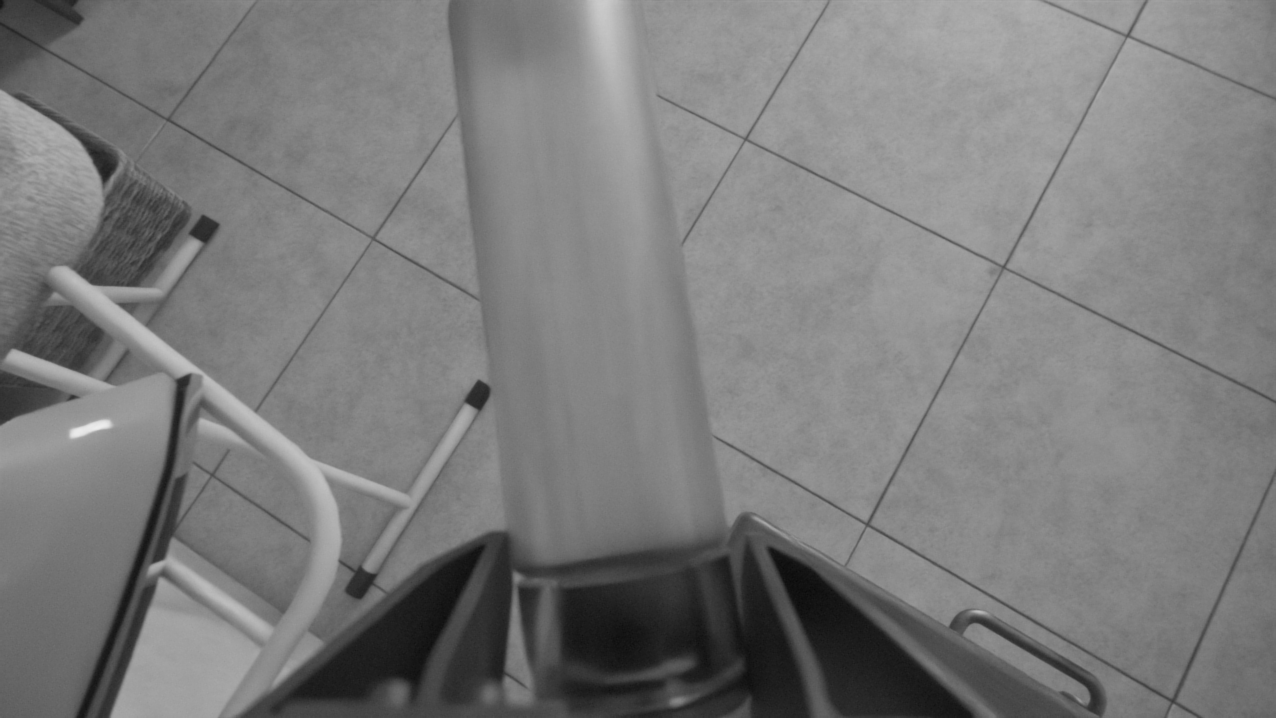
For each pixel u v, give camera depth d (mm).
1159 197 1045
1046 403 998
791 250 1068
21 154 198
